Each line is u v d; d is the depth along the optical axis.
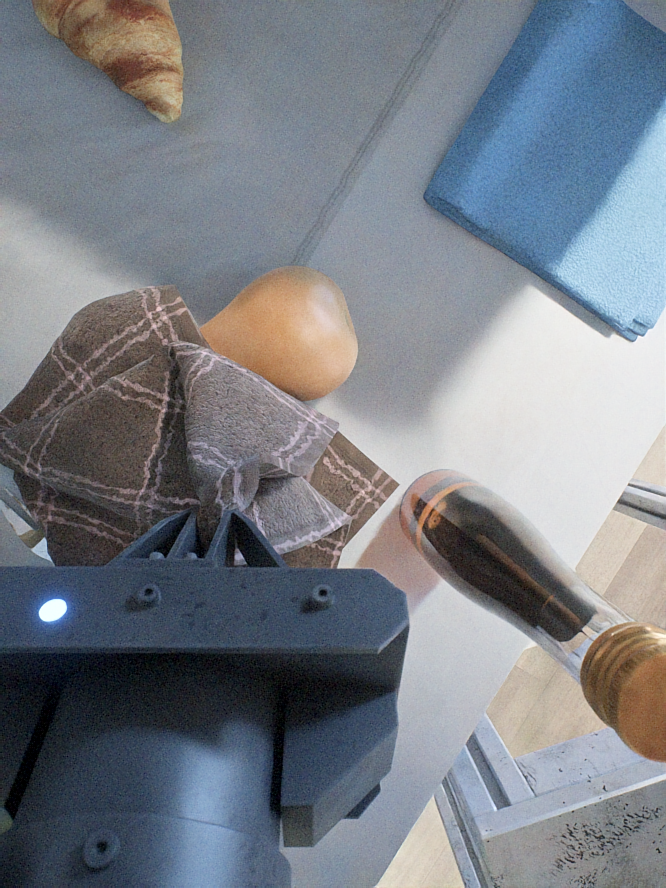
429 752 0.359
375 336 0.335
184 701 0.125
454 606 0.352
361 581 0.132
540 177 0.324
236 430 0.233
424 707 0.356
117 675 0.130
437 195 0.315
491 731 0.405
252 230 0.325
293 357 0.268
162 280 0.323
